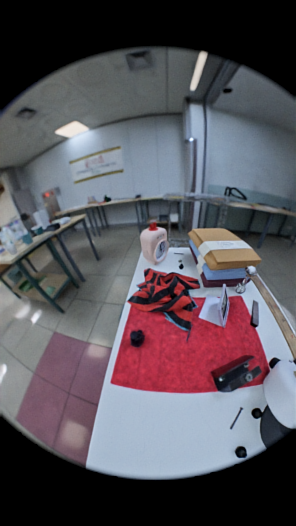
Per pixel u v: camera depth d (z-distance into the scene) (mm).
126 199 2329
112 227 3173
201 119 1109
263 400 96
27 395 352
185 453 57
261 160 1369
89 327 929
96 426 91
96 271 1600
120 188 2498
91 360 696
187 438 78
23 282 1072
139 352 209
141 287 353
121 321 273
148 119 1500
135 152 1969
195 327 245
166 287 307
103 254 1976
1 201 2034
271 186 1616
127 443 73
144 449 66
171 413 116
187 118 1145
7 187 1687
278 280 1173
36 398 363
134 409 123
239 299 289
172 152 1929
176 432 88
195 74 421
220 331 228
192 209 2135
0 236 814
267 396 81
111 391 147
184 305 267
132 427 97
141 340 214
